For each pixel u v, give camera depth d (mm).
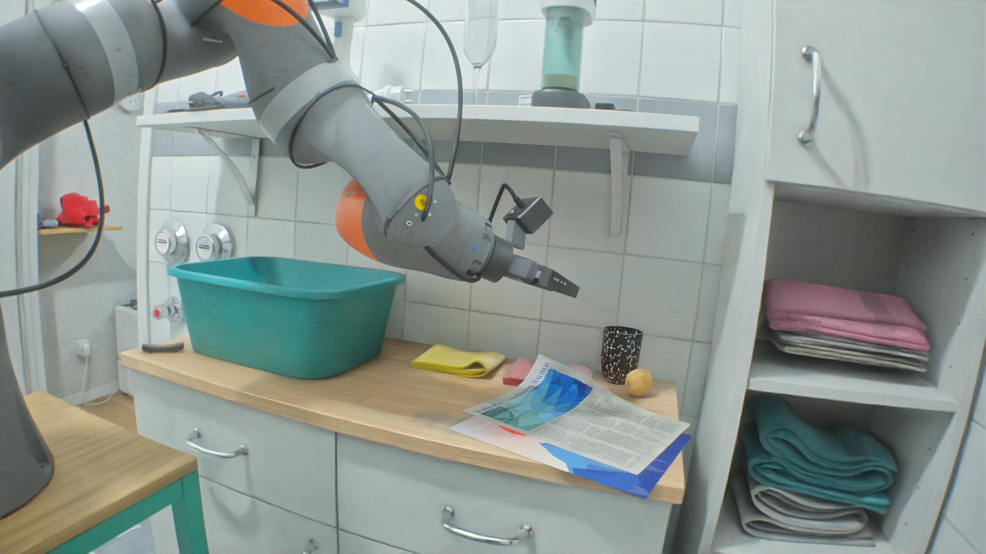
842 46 571
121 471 515
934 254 710
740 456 856
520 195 1052
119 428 612
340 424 710
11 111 435
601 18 968
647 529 621
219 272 1016
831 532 703
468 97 1060
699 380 991
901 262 832
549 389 874
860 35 562
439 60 1069
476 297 1100
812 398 909
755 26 734
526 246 1060
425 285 1130
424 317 1139
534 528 664
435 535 707
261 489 792
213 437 811
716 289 965
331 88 612
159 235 1286
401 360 1000
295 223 1210
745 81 826
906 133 560
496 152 1056
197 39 602
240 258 1077
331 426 715
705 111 936
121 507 466
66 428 578
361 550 748
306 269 1117
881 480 678
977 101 525
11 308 1626
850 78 573
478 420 747
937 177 553
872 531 732
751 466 732
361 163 606
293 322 808
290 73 598
